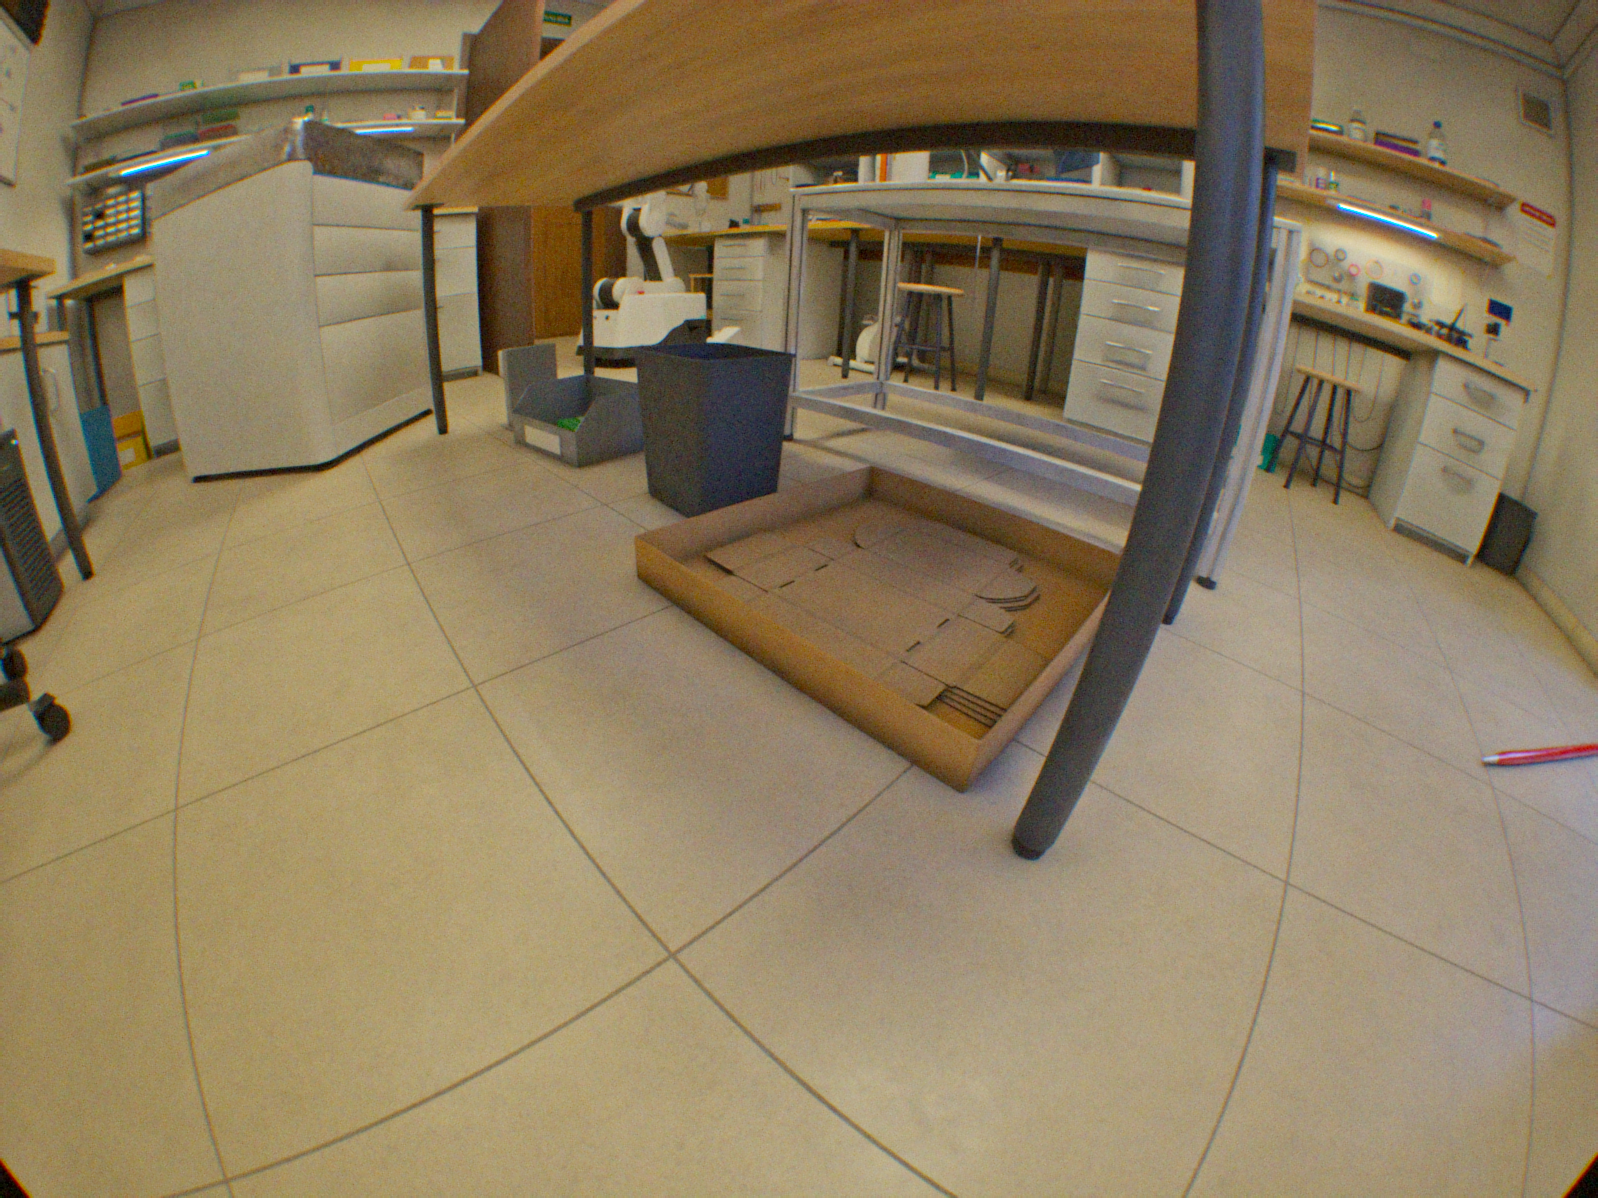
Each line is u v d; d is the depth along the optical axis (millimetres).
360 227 1312
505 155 880
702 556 908
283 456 1205
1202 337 241
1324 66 1209
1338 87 1215
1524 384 828
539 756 511
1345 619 820
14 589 402
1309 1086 191
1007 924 377
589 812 460
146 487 1169
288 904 302
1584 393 694
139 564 732
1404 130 1076
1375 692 611
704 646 700
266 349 1062
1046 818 404
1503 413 939
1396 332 1183
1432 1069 143
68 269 961
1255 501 1478
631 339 2668
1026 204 912
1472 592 983
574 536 959
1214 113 187
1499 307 931
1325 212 1553
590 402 1623
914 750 531
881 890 410
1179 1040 263
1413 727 527
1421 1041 171
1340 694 615
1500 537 1156
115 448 1226
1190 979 306
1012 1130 229
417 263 1573
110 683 437
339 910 316
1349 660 694
